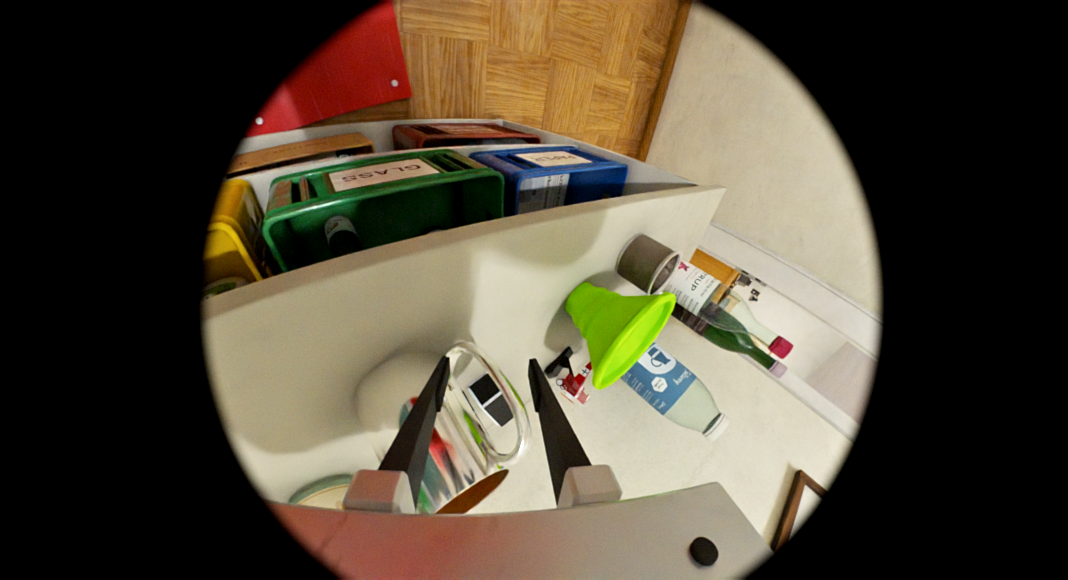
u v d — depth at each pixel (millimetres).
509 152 582
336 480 241
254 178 336
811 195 1078
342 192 312
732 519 54
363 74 632
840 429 485
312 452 198
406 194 519
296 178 354
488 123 918
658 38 1205
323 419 188
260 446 158
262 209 367
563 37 931
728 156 1312
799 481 389
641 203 318
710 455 440
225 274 366
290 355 144
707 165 1416
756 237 1352
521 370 370
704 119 1327
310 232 436
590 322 302
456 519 51
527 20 812
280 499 199
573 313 328
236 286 363
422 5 612
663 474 410
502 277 235
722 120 1260
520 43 855
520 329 305
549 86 1039
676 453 440
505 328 284
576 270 309
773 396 557
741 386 571
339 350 167
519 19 795
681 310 561
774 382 591
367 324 172
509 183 476
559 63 996
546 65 970
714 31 1087
